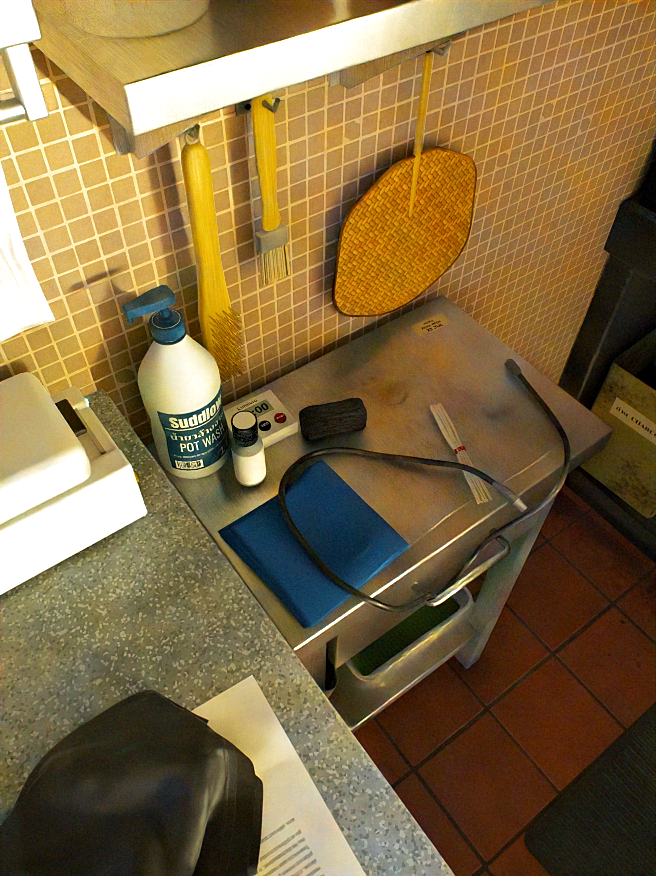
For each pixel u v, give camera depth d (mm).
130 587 629
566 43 879
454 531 786
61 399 655
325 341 977
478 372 942
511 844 1296
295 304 888
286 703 567
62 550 628
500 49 816
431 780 1362
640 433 1532
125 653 591
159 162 645
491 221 1033
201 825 494
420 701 1457
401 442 865
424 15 468
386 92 754
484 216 1014
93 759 517
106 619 610
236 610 616
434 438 869
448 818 1321
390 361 953
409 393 916
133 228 674
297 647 700
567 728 1427
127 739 531
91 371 757
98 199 632
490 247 1076
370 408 899
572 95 955
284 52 423
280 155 723
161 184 661
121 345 759
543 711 1447
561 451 859
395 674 1290
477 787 1356
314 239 833
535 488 841
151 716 542
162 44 410
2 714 558
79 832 491
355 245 836
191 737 530
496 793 1349
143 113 394
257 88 428
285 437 865
